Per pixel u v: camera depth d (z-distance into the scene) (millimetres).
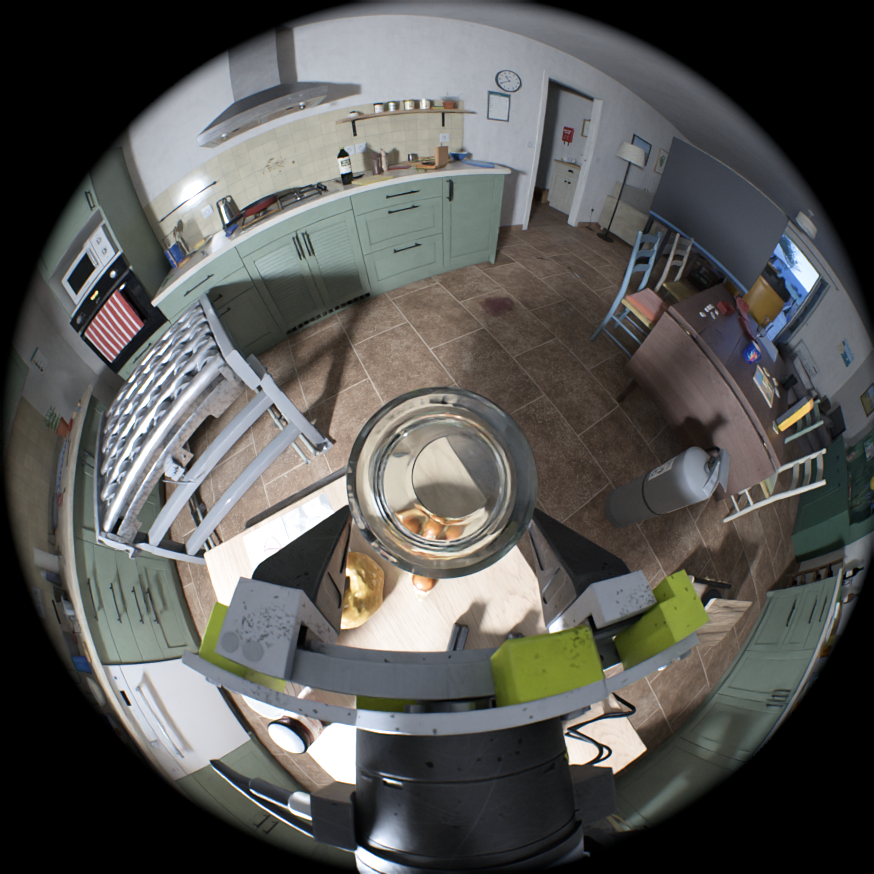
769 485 723
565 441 1373
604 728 202
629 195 2129
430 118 1021
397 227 1412
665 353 942
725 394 712
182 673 502
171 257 787
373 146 1115
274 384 919
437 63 505
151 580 722
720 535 1077
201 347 675
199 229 918
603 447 1356
